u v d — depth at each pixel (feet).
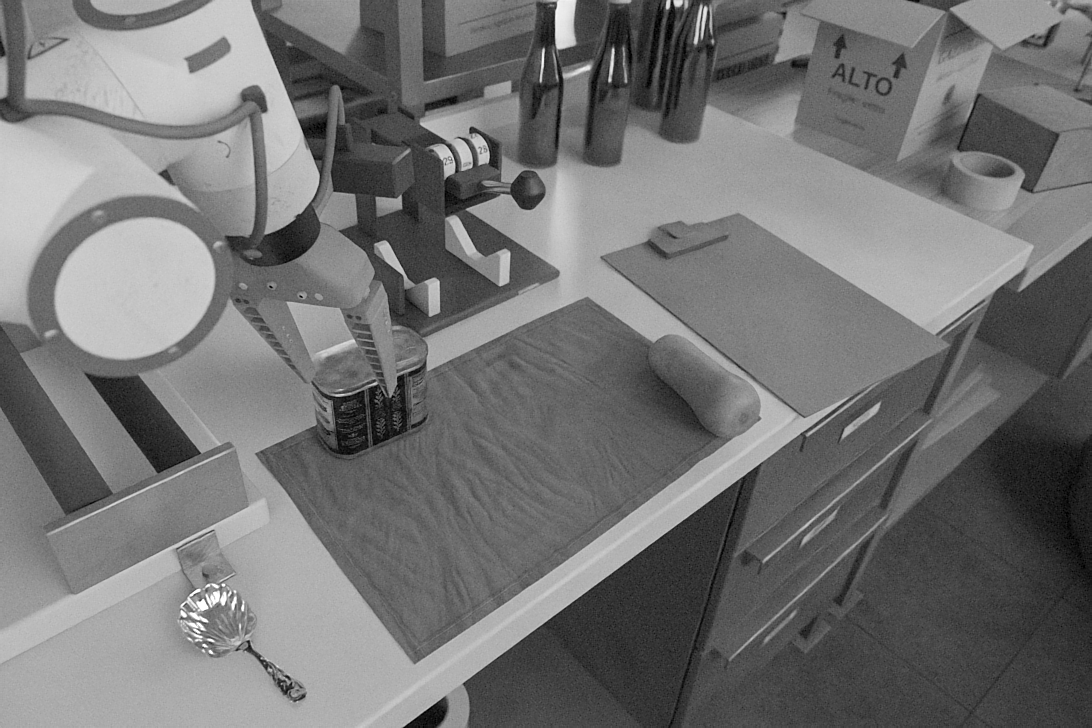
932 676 5.396
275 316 2.076
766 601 4.007
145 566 2.042
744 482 3.113
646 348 2.959
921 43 4.337
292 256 1.782
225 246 1.182
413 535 2.265
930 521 6.414
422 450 2.510
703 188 3.930
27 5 13.935
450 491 2.392
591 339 2.980
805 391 2.822
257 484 2.372
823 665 5.408
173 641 1.984
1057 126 4.349
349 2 4.869
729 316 3.130
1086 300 6.486
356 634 2.028
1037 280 6.699
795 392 2.815
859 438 3.682
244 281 1.891
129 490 1.920
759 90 5.381
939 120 4.855
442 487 2.402
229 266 1.201
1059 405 7.584
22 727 1.807
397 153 1.912
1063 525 6.468
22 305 1.060
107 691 1.880
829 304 3.233
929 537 6.291
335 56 4.290
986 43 4.795
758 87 5.420
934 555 6.162
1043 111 4.497
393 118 3.156
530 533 2.295
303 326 2.939
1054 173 4.447
